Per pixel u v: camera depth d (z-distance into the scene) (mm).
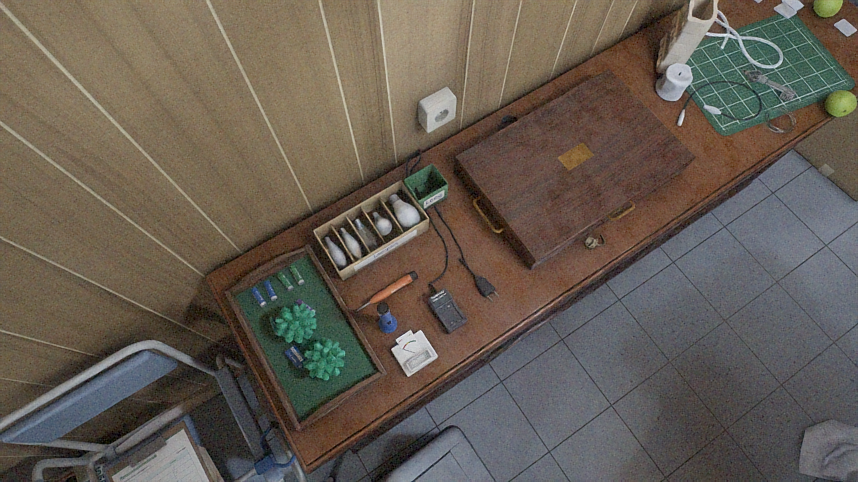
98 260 981
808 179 2326
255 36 769
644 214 1277
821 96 1405
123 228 948
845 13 1518
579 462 1892
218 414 1495
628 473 1878
